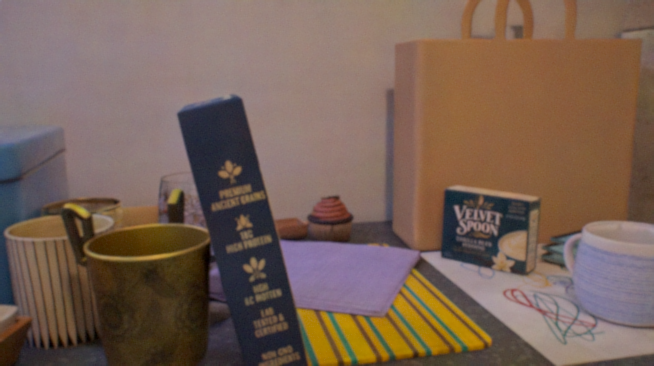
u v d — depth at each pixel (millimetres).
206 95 807
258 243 387
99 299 388
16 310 443
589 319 522
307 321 515
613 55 724
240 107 369
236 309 393
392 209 901
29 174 539
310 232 784
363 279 608
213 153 370
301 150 852
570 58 716
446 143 710
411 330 494
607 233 566
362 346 466
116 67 775
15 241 459
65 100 769
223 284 388
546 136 730
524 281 621
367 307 533
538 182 740
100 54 767
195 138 366
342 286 588
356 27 835
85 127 780
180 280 385
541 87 717
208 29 791
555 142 734
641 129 842
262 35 809
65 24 751
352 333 490
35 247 456
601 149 746
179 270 383
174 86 796
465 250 677
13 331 431
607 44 720
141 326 382
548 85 718
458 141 712
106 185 800
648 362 443
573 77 721
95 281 385
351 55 841
